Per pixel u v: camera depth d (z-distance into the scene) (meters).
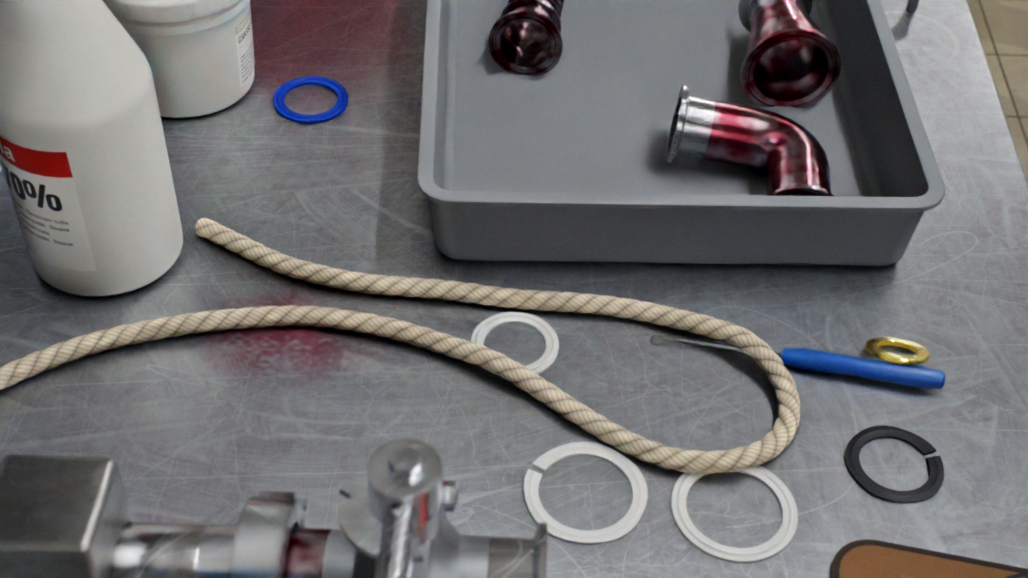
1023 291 0.834
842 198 0.797
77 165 0.734
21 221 0.782
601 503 0.714
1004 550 0.704
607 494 0.718
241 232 0.849
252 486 0.715
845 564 0.691
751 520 0.710
